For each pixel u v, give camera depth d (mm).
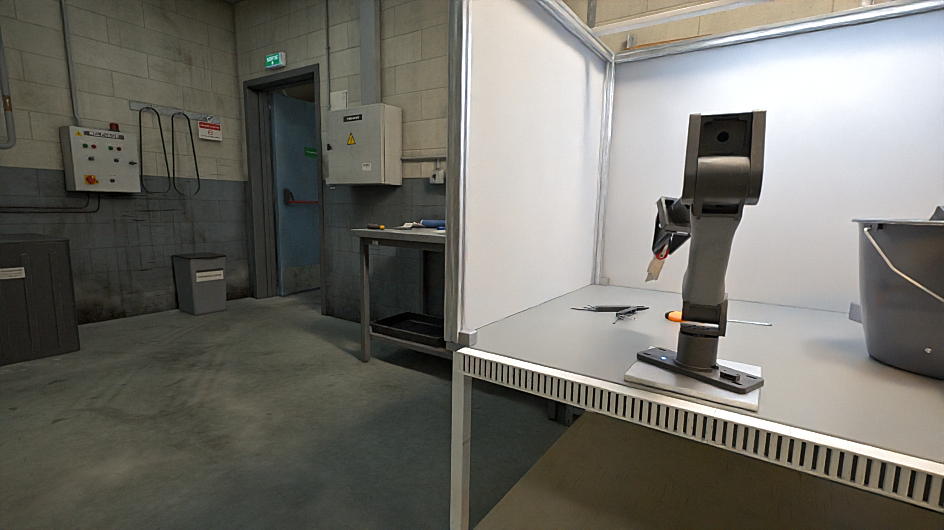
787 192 1323
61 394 2280
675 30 2182
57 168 3317
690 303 723
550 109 1230
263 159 4428
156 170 3834
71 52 3323
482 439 1916
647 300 1386
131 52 3617
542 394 775
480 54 929
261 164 4427
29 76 3156
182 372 2591
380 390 2394
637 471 1327
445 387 2451
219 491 1545
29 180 3202
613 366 800
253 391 2351
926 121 1149
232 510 1452
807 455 568
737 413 634
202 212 4170
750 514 1155
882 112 1192
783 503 1203
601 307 1213
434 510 1468
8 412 2086
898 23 1159
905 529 1121
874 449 548
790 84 1293
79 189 3274
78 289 3482
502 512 1136
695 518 1134
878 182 1210
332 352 2983
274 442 1860
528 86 1113
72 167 3247
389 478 1632
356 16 3360
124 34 3570
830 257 1283
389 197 3370
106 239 3595
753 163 536
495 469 1701
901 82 1167
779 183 1331
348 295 3756
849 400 681
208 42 4080
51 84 3251
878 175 1209
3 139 3081
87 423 1994
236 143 4369
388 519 1422
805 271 1319
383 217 3428
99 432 1920
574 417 2136
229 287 4447
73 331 2890
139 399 2237
